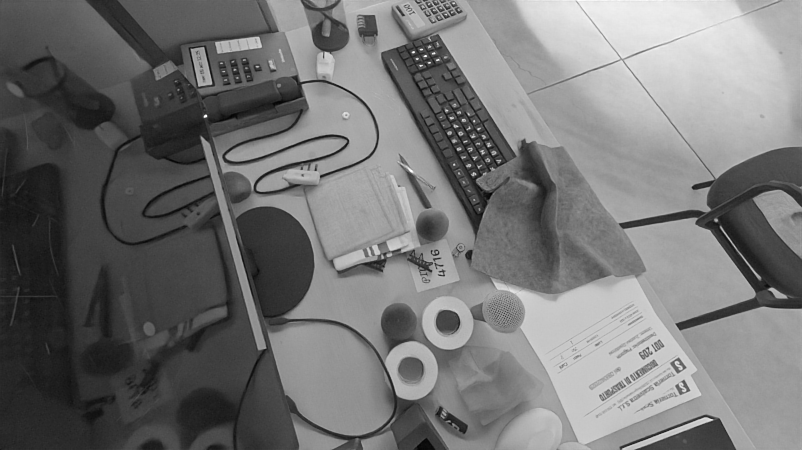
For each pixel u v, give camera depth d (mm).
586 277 515
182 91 422
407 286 517
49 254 163
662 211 1343
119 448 159
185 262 276
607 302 509
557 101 1506
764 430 1104
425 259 530
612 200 1358
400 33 675
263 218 540
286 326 499
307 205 559
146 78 339
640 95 1518
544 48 1600
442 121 592
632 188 1374
